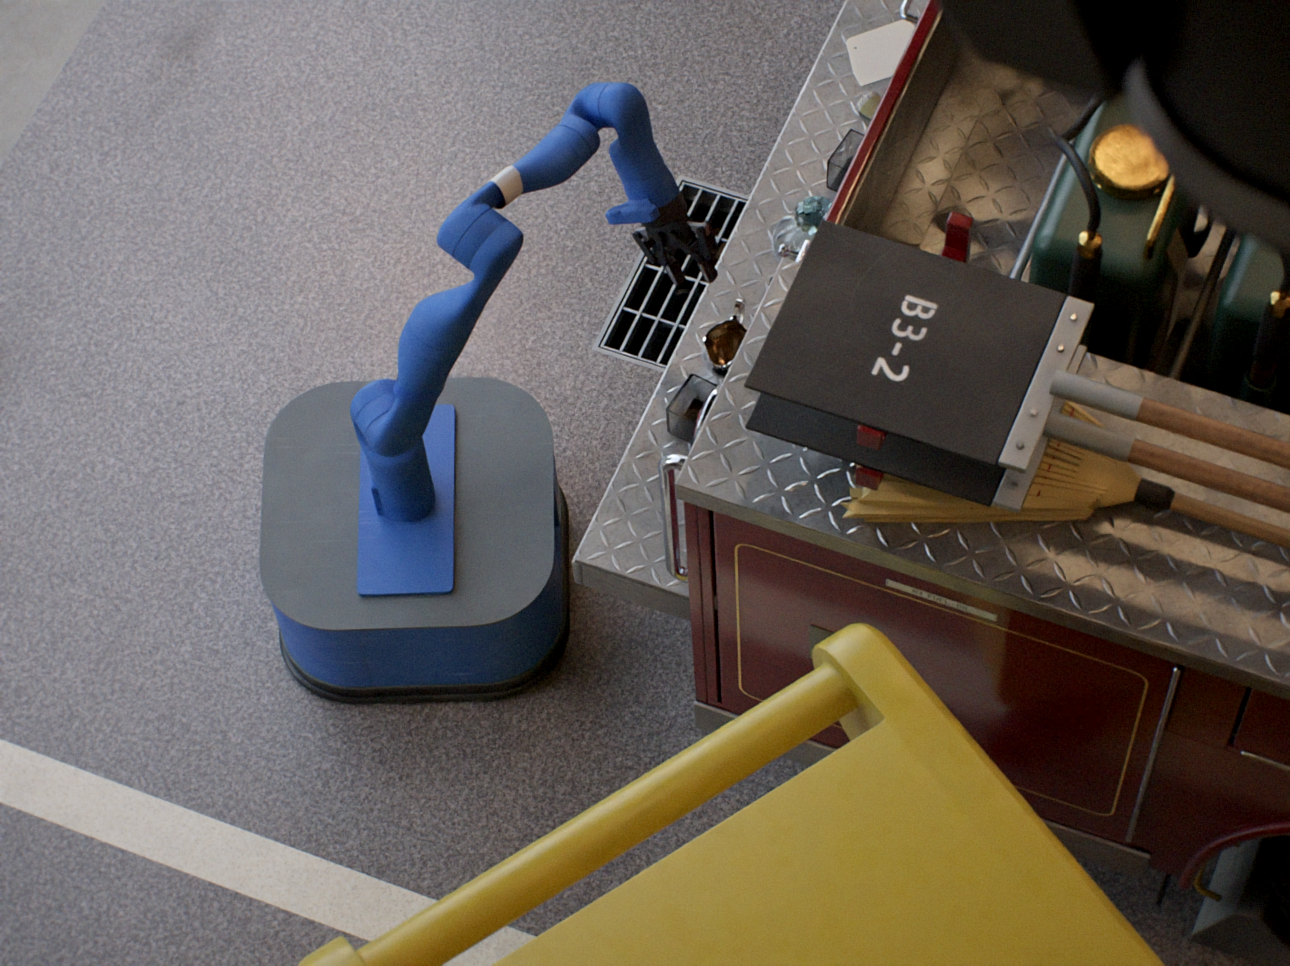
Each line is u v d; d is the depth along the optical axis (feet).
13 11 19.338
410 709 16.944
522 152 18.686
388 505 16.219
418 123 18.813
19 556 17.472
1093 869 16.372
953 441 12.462
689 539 13.758
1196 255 14.762
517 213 18.475
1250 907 15.579
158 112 18.919
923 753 12.140
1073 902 11.805
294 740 16.876
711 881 11.912
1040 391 12.542
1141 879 16.336
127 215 18.561
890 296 12.799
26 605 17.321
